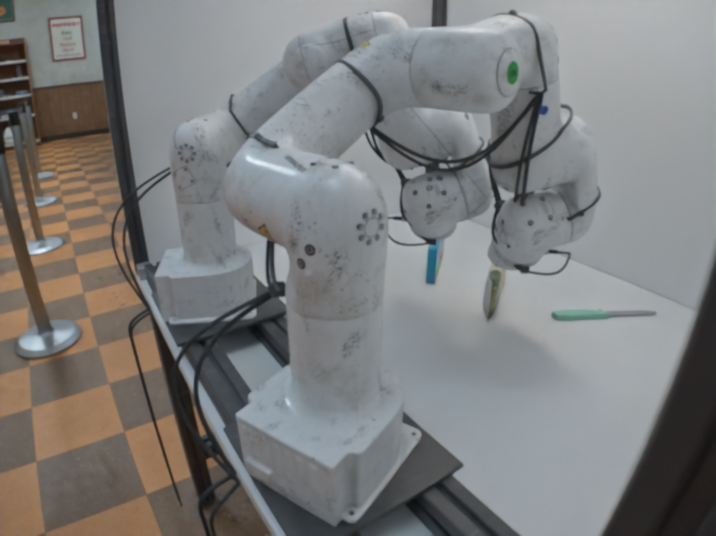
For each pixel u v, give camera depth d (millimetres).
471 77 373
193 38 837
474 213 611
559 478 454
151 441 1414
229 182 384
